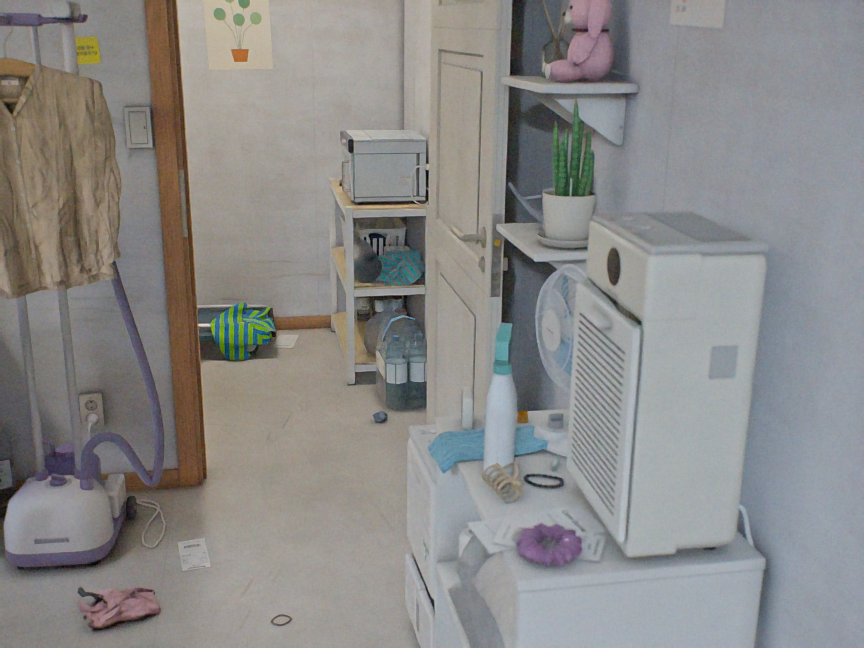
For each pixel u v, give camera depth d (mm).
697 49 1699
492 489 1736
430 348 3255
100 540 2808
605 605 1493
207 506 3172
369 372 4397
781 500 1493
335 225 4800
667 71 1821
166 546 2930
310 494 3258
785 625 1500
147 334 3134
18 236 2596
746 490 1597
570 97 1996
